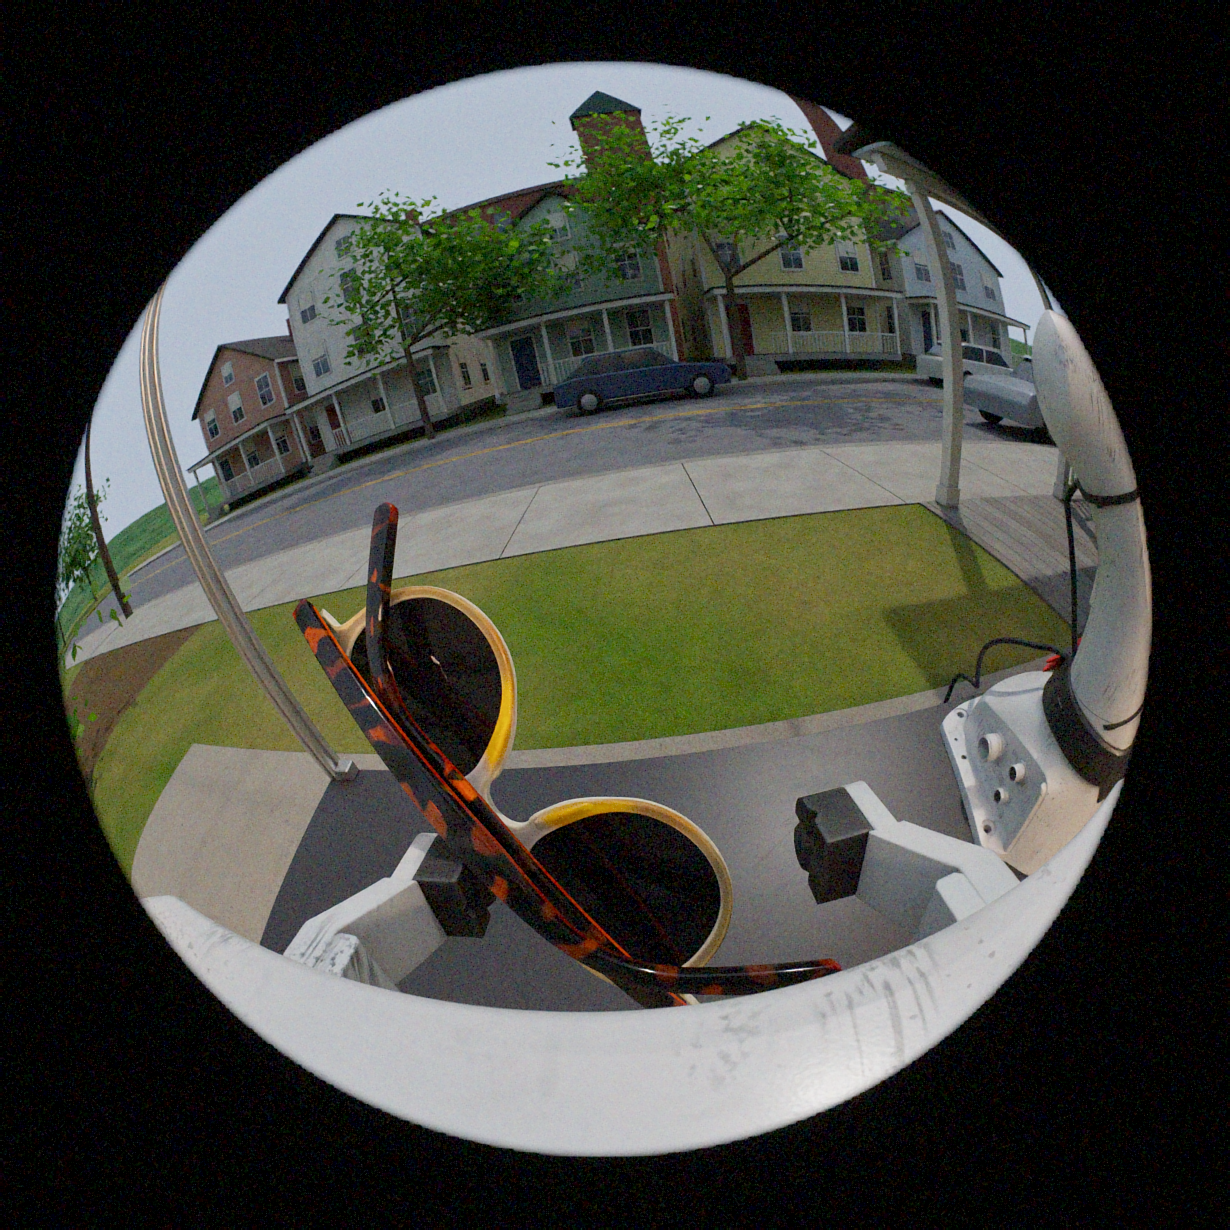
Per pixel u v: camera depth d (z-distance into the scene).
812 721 1.372
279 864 1.152
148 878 0.915
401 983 0.236
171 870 1.025
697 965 0.076
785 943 0.232
